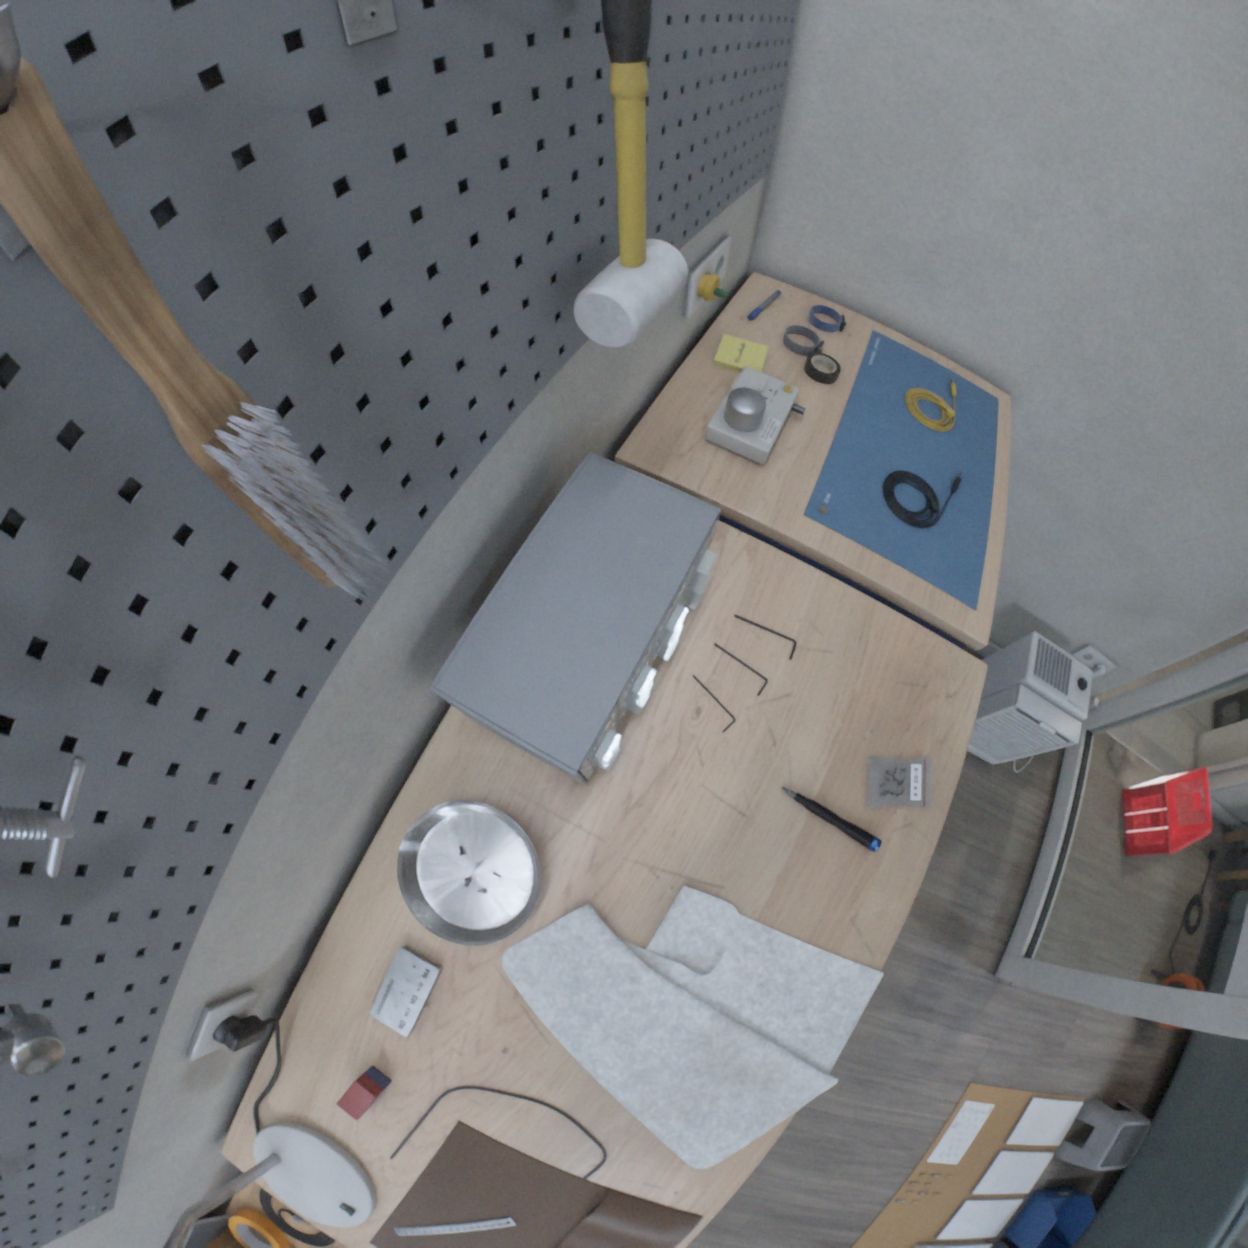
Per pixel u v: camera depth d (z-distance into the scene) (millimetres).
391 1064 416
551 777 541
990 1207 728
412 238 207
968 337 737
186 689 209
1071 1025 1015
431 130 167
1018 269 562
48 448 99
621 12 147
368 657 399
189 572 188
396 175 172
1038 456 841
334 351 226
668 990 447
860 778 536
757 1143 381
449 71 146
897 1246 733
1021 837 1296
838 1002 444
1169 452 596
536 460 517
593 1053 431
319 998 440
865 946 467
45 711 127
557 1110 402
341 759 419
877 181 579
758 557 631
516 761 547
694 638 595
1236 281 271
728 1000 452
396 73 127
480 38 141
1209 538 635
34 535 105
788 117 548
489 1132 389
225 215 116
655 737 556
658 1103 407
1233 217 203
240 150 110
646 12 150
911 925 1228
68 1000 137
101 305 73
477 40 141
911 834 510
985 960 1161
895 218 623
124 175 71
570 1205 349
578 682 434
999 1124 904
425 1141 378
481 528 482
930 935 1211
